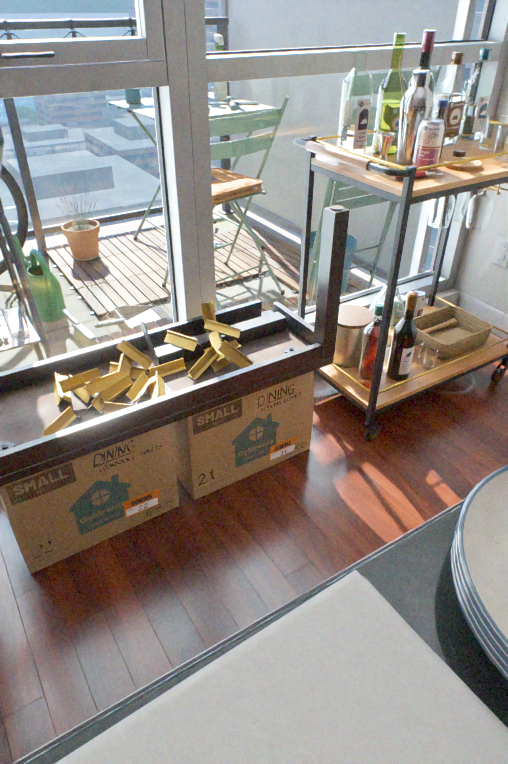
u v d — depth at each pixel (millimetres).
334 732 364
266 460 1647
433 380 1801
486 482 498
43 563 1366
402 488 1604
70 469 1264
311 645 412
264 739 360
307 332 1590
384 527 1487
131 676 1160
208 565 1386
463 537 450
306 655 406
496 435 1799
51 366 1434
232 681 390
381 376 1743
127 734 362
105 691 1135
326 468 1670
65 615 1273
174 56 1326
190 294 1695
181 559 1400
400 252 1388
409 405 1927
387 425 1837
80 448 1232
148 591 1325
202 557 1405
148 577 1356
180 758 351
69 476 1272
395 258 1394
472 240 2275
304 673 395
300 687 387
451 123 1646
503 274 2200
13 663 1181
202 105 1422
